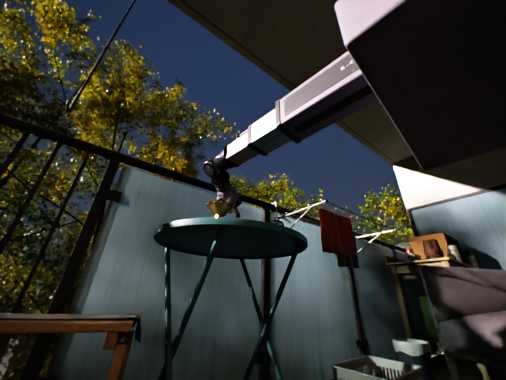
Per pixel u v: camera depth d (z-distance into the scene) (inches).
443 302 47.03
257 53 83.36
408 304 84.68
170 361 22.10
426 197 125.07
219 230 23.86
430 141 14.13
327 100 18.79
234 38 78.83
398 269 79.89
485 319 39.54
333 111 19.70
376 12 8.32
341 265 59.29
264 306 46.72
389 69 9.89
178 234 28.71
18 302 26.85
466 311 45.46
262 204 57.01
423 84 10.50
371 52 9.24
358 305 65.99
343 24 9.50
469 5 7.69
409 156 137.96
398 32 8.53
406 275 78.93
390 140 125.08
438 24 8.24
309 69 88.40
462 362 85.64
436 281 49.11
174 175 44.90
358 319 63.71
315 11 70.63
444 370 74.06
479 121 12.46
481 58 9.31
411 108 11.81
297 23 73.87
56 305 28.48
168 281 28.84
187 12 72.11
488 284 47.41
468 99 11.17
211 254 23.74
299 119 20.87
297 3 68.90
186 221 23.90
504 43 8.75
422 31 8.47
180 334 23.52
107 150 38.69
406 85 10.58
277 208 59.46
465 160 115.69
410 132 13.45
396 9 7.87
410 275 77.96
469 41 8.73
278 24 74.34
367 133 120.58
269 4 69.38
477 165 111.15
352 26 9.04
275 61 85.92
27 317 19.19
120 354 18.74
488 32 8.42
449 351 43.93
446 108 11.72
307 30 75.68
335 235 49.99
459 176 115.73
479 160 111.10
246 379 30.66
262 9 70.64
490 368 78.67
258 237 28.67
